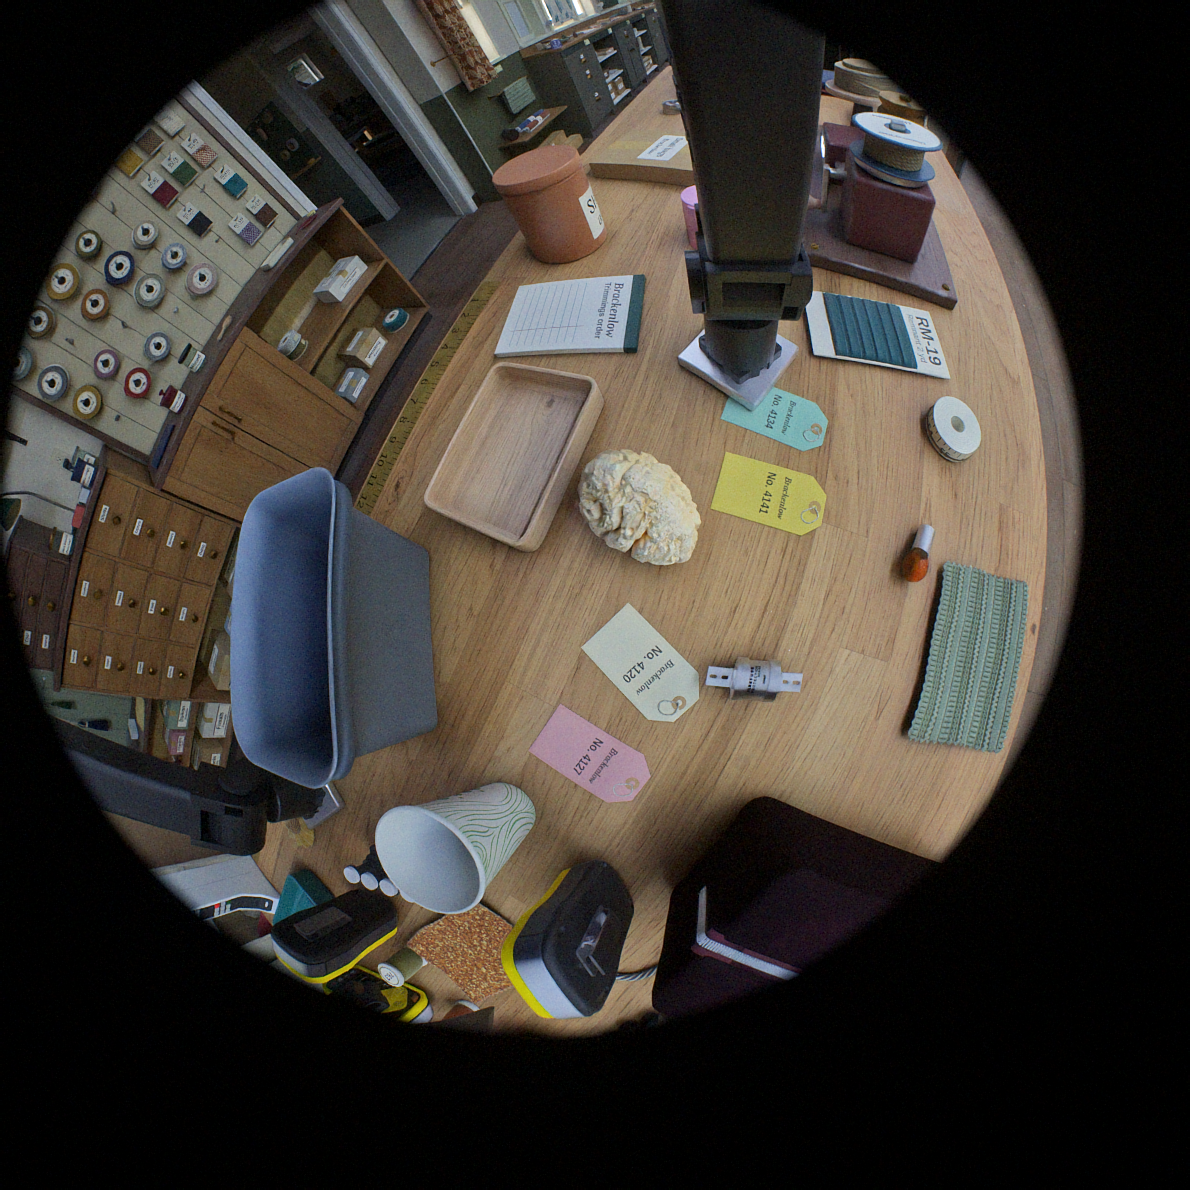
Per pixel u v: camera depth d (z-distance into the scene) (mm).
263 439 1334
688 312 352
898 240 242
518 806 233
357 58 1136
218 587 1596
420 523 379
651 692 256
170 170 736
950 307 236
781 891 94
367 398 1775
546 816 245
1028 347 756
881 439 246
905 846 131
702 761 225
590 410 324
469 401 409
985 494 191
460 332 456
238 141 941
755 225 141
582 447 332
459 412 409
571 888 171
